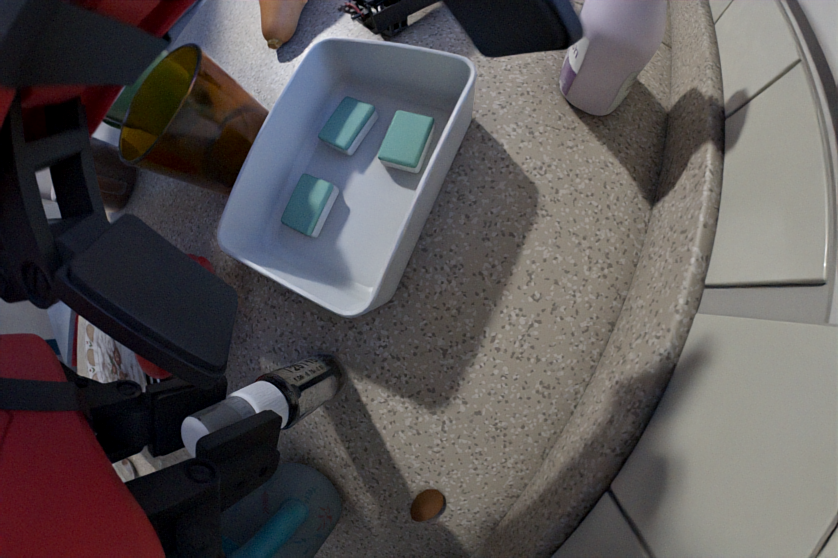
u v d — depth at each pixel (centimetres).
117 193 20.6
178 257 6.0
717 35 8.5
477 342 17.9
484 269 17.9
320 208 17.9
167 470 5.5
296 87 15.7
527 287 17.4
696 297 10.2
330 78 17.8
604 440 11.8
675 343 10.4
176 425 8.8
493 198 17.8
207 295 6.2
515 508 16.4
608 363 15.1
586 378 16.6
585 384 16.6
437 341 18.3
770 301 5.7
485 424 17.7
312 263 19.3
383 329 18.9
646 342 12.1
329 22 20.2
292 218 18.2
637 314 14.0
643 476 8.7
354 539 19.2
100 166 19.0
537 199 17.3
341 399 19.4
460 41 18.2
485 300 17.8
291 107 16.3
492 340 17.7
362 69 17.2
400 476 18.6
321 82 17.3
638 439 10.6
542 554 11.2
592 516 10.2
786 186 5.1
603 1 8.6
